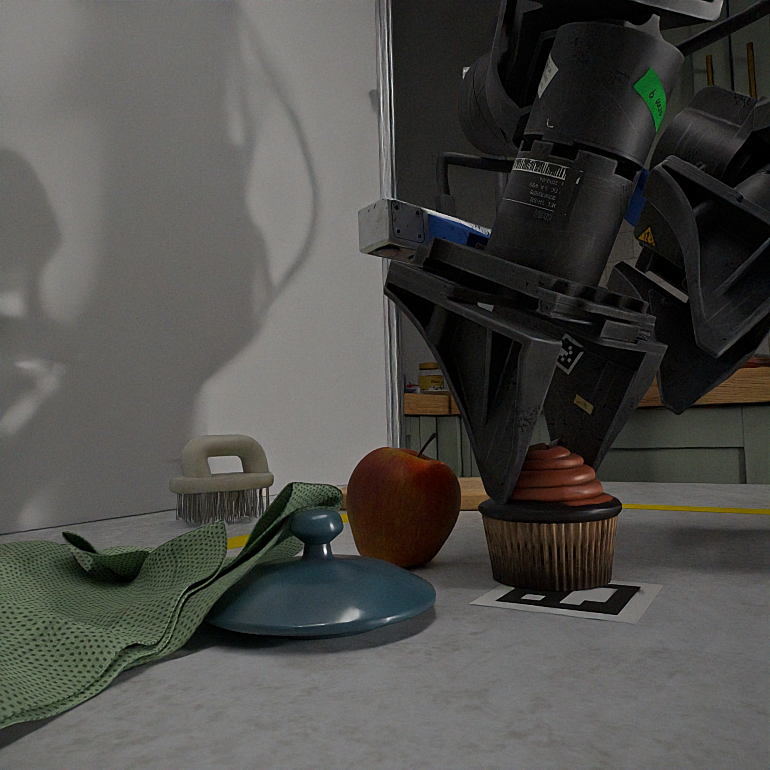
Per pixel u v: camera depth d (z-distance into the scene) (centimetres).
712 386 38.0
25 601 25.9
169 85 66.3
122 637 19.9
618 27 26.8
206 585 25.7
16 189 52.6
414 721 16.2
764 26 133.7
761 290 34.2
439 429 140.7
